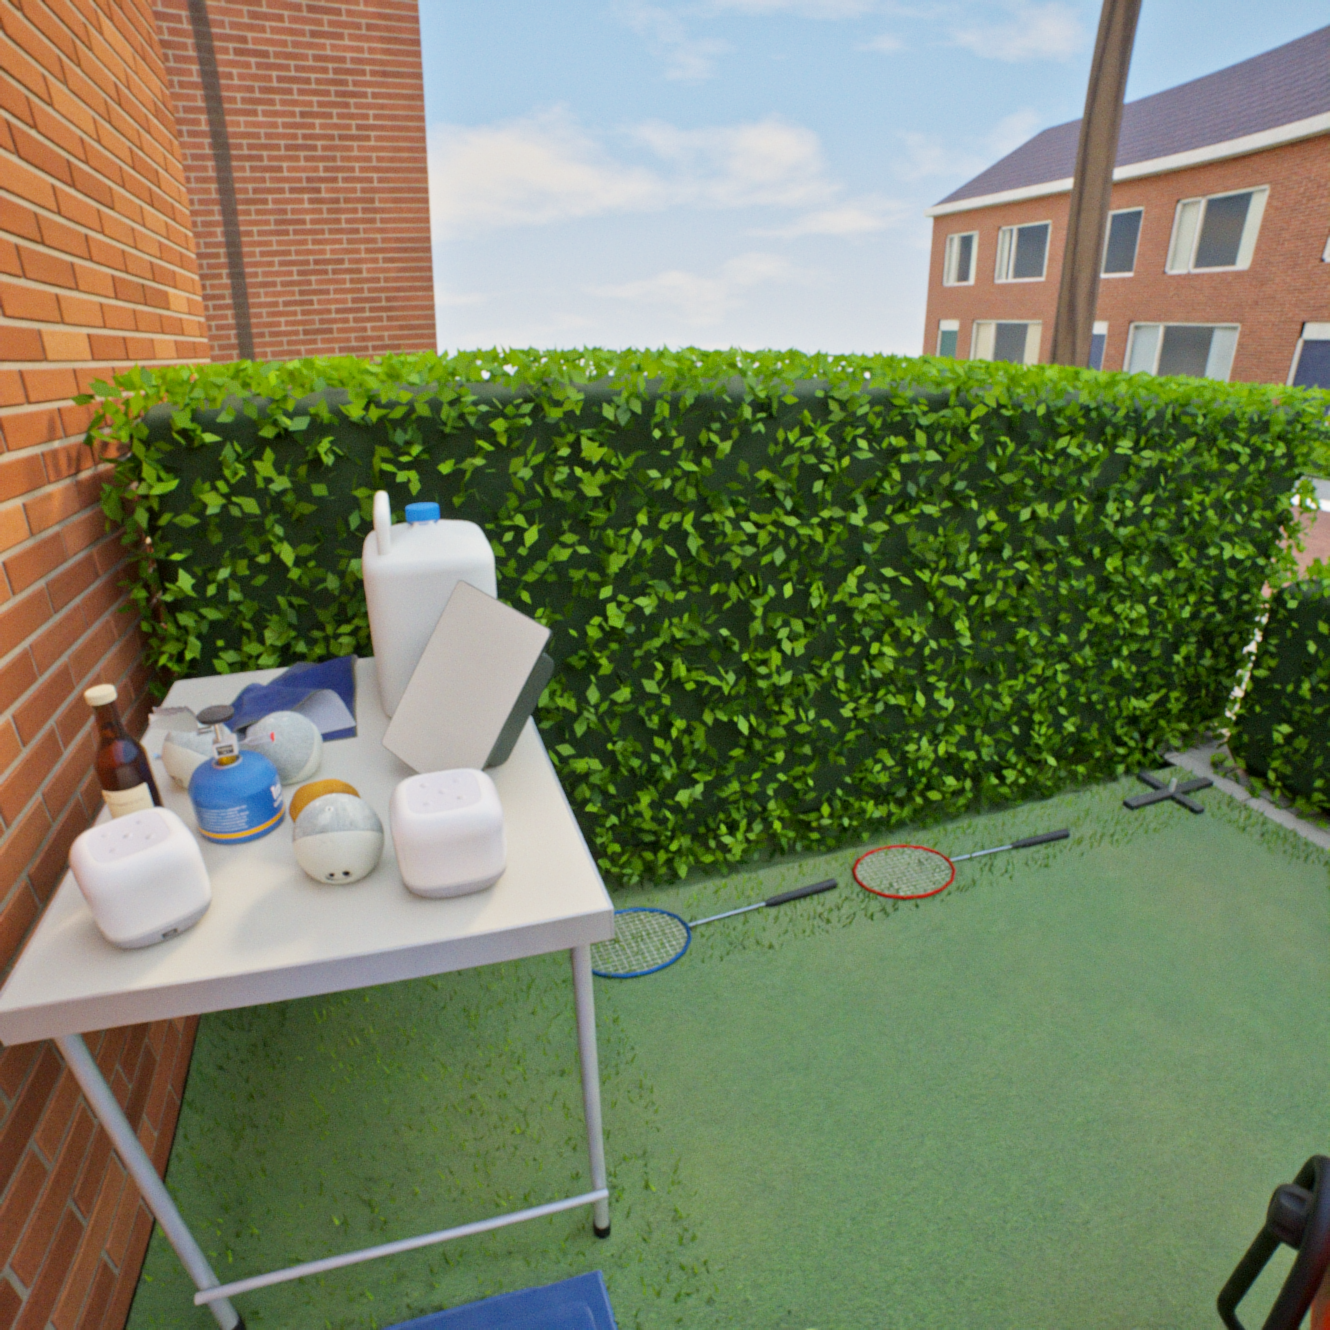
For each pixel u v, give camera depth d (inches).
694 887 74.72
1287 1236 27.10
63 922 28.33
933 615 77.05
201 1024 56.24
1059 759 94.17
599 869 73.62
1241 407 81.70
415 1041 56.40
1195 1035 55.59
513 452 57.71
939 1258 41.21
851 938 67.89
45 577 41.97
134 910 26.14
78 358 48.73
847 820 81.45
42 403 43.25
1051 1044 55.81
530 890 31.85
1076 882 74.26
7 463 38.27
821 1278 40.41
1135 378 73.20
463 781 31.94
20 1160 31.15
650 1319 38.36
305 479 51.67
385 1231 42.38
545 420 56.04
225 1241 41.05
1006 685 80.92
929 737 82.69
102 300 54.13
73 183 50.05
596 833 74.04
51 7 50.04
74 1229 33.90
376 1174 45.87
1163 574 83.93
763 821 82.37
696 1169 47.20
